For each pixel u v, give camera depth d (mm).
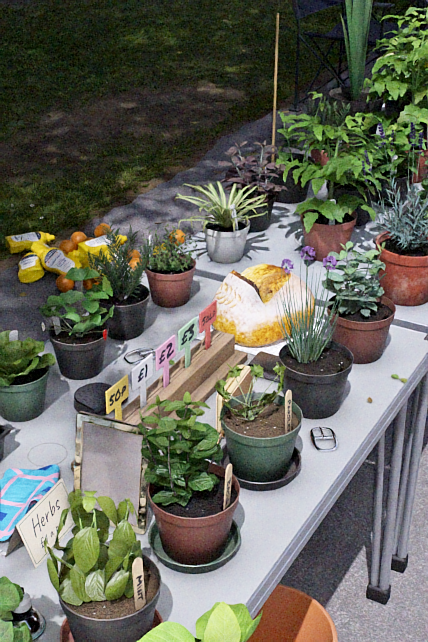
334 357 1796
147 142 5213
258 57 6740
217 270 2309
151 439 1375
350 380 1900
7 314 3580
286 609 2066
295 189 2635
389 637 2267
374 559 2294
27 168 4867
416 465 2313
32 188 4639
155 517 1445
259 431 1591
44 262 3783
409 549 2522
